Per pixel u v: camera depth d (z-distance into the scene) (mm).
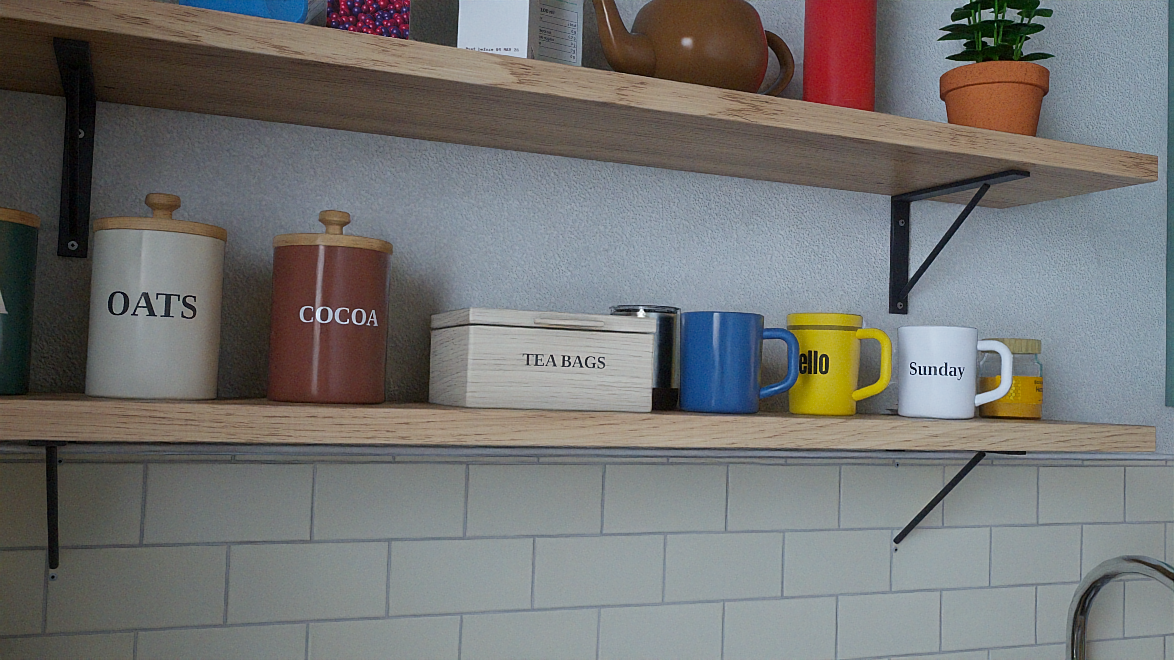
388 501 1070
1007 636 1361
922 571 1315
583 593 1146
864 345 1304
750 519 1226
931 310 1344
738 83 1039
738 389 1036
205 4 875
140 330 841
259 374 1036
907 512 1309
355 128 1060
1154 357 1487
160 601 988
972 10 1225
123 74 893
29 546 949
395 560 1071
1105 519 1431
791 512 1247
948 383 1129
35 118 970
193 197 1019
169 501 993
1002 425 1083
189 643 996
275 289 924
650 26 1039
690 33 1018
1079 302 1438
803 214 1277
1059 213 1430
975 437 1070
